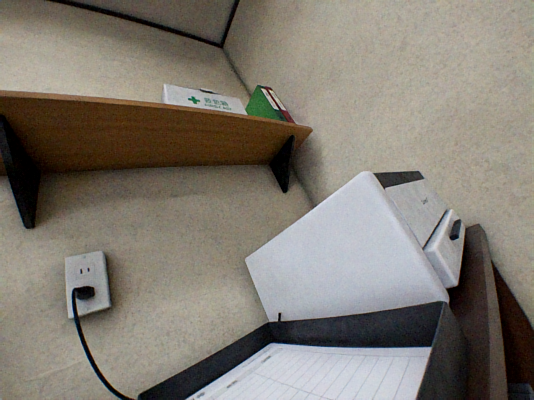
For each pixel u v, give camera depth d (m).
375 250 0.224
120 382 0.278
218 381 0.246
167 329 0.362
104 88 0.598
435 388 0.077
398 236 0.201
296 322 0.282
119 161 0.465
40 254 0.309
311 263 0.314
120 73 0.676
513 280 0.345
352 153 0.655
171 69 0.860
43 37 0.566
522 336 0.310
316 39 0.695
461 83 0.386
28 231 0.314
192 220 0.525
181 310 0.395
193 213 0.537
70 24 0.677
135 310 0.351
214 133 0.536
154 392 0.214
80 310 0.285
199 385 0.244
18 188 0.285
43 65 0.511
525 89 0.298
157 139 0.464
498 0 0.296
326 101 0.708
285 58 0.842
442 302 0.133
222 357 0.280
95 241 0.375
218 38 1.264
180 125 0.460
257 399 0.173
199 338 0.382
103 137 0.385
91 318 0.306
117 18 0.886
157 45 0.923
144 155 0.489
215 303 0.440
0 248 0.276
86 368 0.265
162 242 0.453
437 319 0.137
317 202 0.808
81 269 0.317
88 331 0.293
